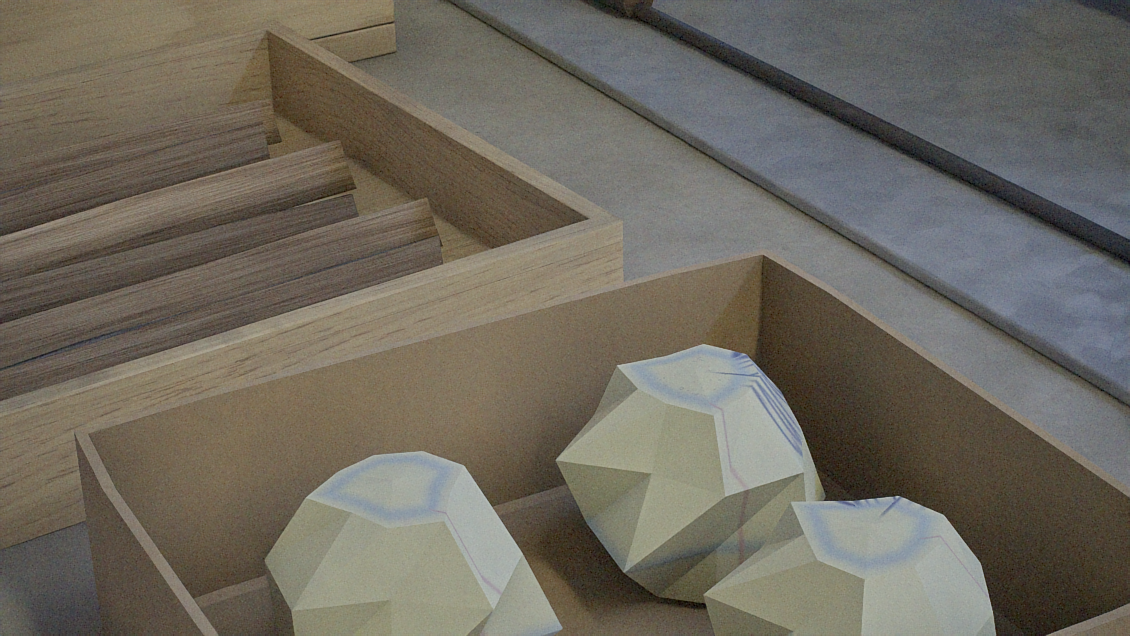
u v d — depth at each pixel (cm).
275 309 103.9
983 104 128.7
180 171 119.1
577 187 121.8
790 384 94.1
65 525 92.6
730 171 123.2
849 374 90.1
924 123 126.5
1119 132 124.7
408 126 116.6
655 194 120.8
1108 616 69.9
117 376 91.5
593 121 130.0
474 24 144.9
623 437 83.4
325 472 87.5
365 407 87.2
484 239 113.1
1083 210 115.8
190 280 106.7
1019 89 130.6
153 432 82.9
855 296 109.6
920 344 105.0
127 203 113.5
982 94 130.1
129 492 83.4
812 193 118.4
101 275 108.5
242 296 102.9
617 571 88.2
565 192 106.6
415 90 135.0
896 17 141.8
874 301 109.0
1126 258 110.0
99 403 91.4
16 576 89.6
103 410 91.6
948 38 138.3
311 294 104.8
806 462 85.6
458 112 131.7
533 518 91.8
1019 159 121.7
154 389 92.7
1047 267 110.0
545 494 93.0
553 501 92.9
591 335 91.0
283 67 127.2
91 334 104.0
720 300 93.3
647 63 135.8
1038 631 82.6
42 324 103.0
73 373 99.0
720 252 114.3
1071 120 126.3
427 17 146.3
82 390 90.7
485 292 100.7
